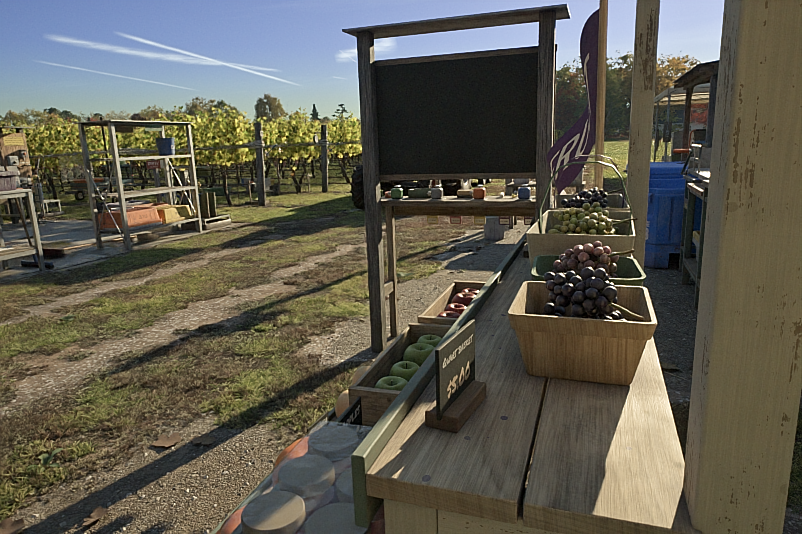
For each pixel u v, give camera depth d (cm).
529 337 57.8
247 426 237.7
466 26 274.9
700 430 34.8
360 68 282.4
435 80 277.9
